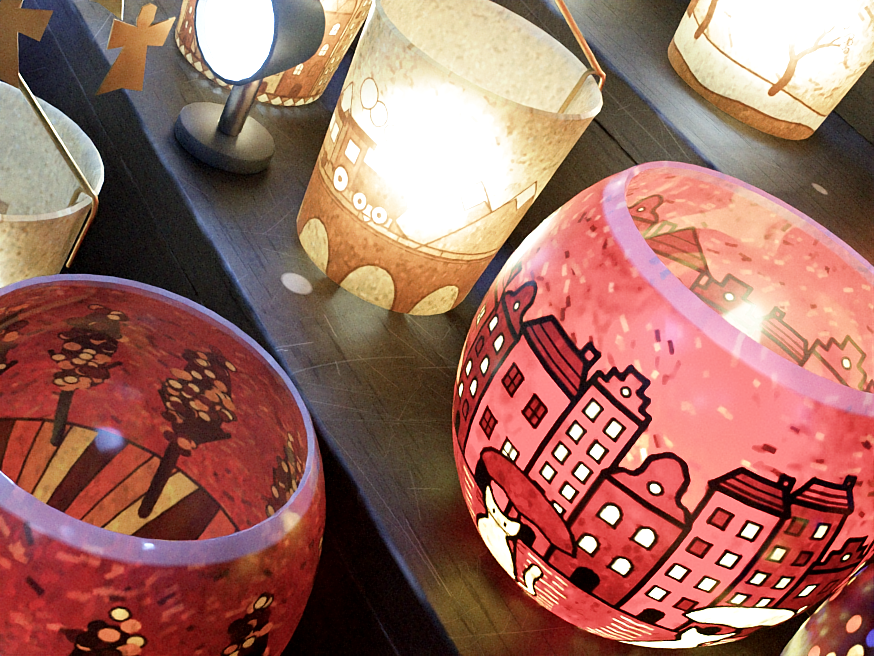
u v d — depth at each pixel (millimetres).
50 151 380
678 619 274
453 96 332
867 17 391
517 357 274
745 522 255
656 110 392
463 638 287
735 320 348
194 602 250
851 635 231
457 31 390
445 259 366
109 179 422
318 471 285
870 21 392
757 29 400
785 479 252
